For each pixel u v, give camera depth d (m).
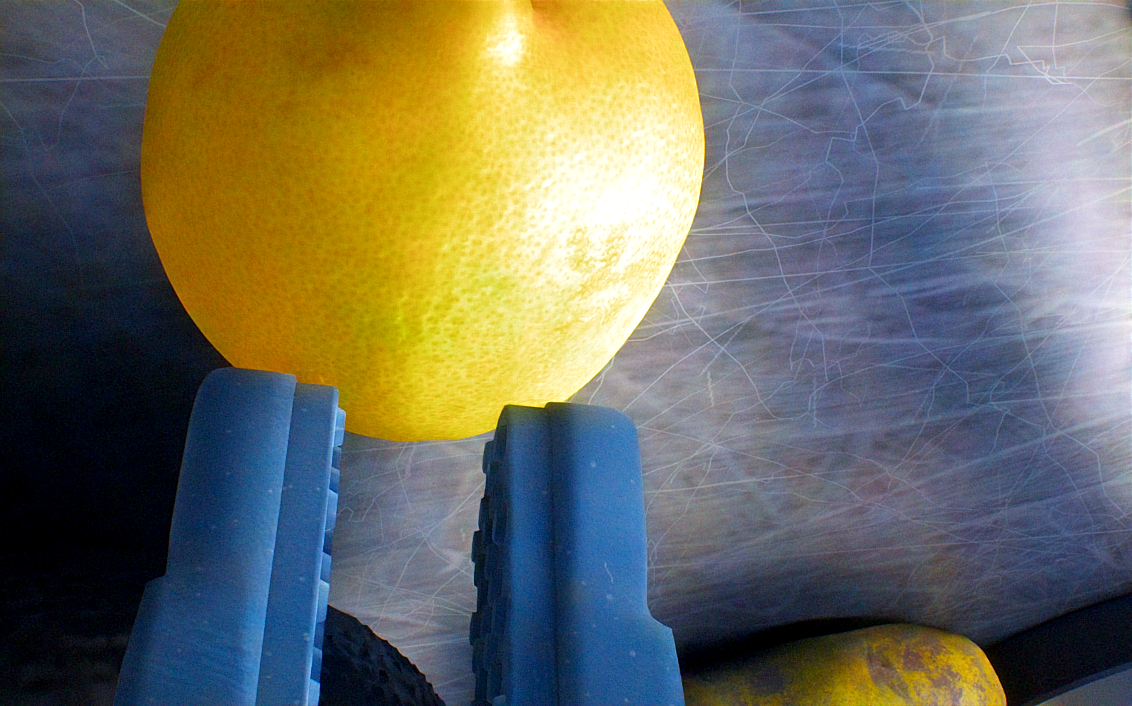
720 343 0.246
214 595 0.117
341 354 0.149
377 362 0.148
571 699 0.116
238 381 0.132
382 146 0.137
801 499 0.285
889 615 0.327
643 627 0.122
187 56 0.145
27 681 0.193
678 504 0.278
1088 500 0.306
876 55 0.206
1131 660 0.332
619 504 0.130
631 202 0.147
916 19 0.202
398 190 0.138
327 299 0.144
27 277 0.206
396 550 0.272
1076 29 0.209
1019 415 0.278
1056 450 0.290
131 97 0.187
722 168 0.216
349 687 0.212
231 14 0.142
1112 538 0.320
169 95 0.147
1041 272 0.248
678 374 0.250
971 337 0.258
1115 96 0.220
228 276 0.147
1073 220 0.240
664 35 0.152
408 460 0.253
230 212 0.143
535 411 0.137
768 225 0.227
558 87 0.141
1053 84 0.216
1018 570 0.323
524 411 0.137
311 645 0.117
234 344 0.156
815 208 0.226
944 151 0.222
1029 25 0.207
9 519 0.244
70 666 0.195
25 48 0.179
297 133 0.138
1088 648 0.336
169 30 0.151
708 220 0.223
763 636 0.323
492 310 0.145
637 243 0.150
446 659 0.304
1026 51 0.210
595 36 0.144
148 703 0.110
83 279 0.208
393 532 0.267
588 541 0.126
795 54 0.203
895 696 0.305
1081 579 0.332
